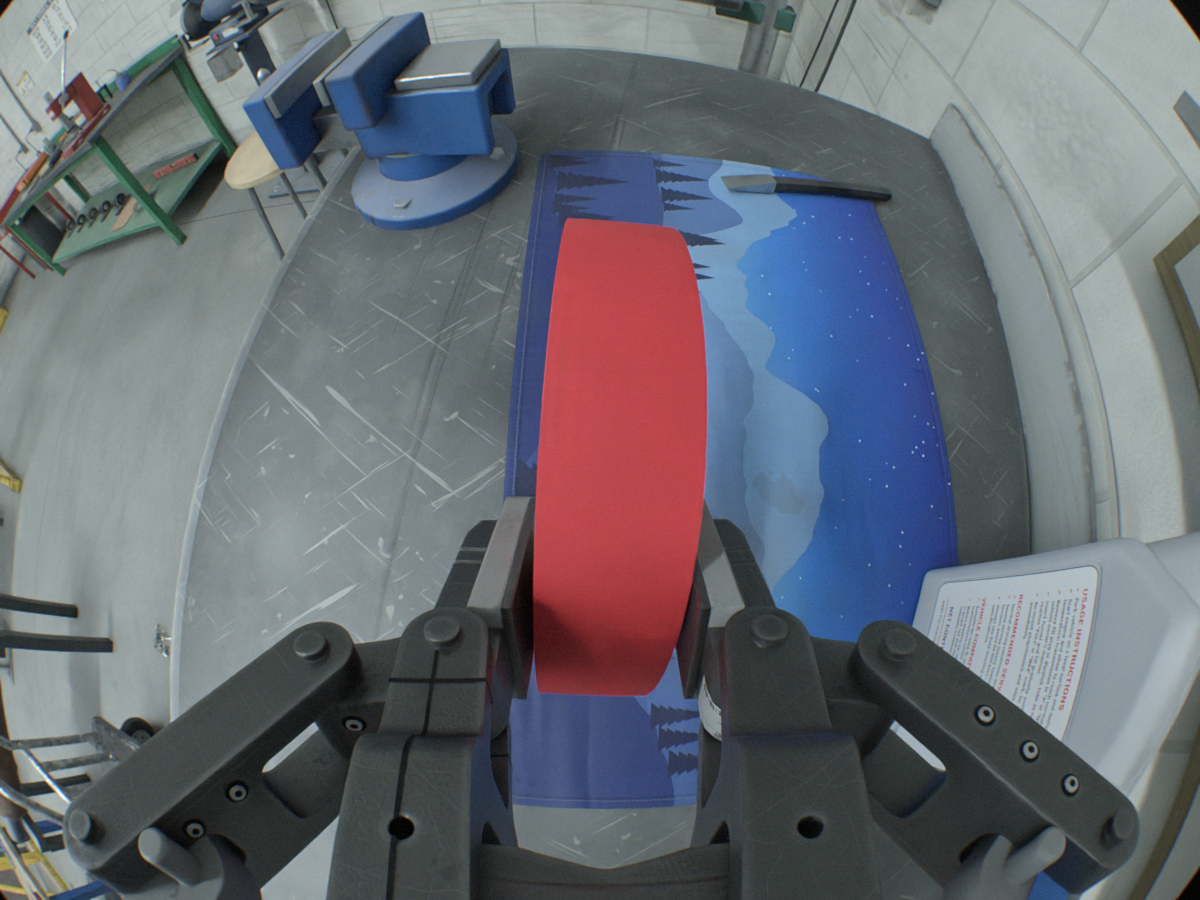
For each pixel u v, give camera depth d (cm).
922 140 43.8
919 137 43.9
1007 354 33.8
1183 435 11.7
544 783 24.4
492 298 34.0
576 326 7.0
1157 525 13.9
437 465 30.4
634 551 6.8
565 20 113.6
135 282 149.0
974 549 28.6
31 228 128.0
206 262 148.0
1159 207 10.1
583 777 24.6
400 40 24.2
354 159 39.7
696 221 36.0
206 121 133.4
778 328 33.1
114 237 138.0
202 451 123.7
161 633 105.2
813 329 33.2
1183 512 11.2
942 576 25.2
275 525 29.0
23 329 151.8
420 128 29.3
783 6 61.0
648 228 9.1
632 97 42.1
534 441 30.6
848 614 27.3
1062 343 25.6
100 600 105.6
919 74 43.1
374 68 23.1
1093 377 22.5
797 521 29.1
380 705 5.1
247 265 145.6
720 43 113.6
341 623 27.3
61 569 106.9
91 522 114.4
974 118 33.7
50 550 108.6
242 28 73.7
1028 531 28.9
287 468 30.2
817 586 27.9
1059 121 19.1
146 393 130.3
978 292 35.8
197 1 55.4
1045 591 15.1
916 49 41.3
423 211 34.7
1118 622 9.2
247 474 30.0
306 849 21.7
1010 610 17.4
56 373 136.2
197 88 113.3
